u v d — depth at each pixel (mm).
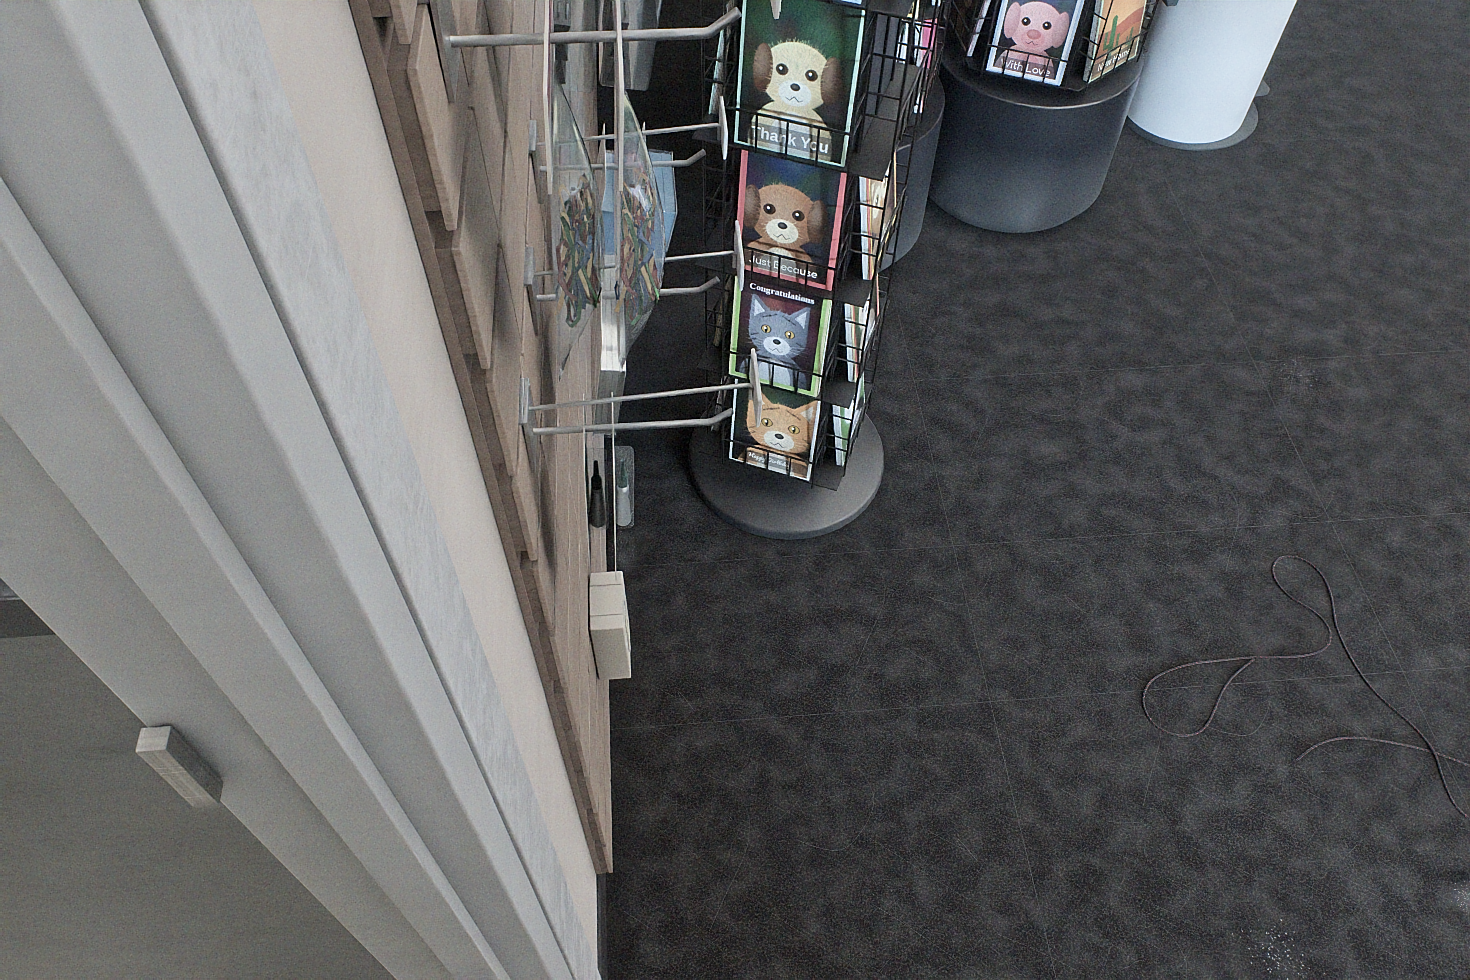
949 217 2196
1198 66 2186
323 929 1076
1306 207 2227
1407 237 2178
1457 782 1524
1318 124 2387
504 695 723
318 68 393
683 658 1620
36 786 760
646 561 1717
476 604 642
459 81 569
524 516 728
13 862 869
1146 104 2310
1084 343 2000
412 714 465
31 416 284
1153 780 1520
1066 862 1453
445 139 519
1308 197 2245
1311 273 2115
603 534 1558
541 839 808
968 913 1414
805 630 1650
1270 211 2218
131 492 312
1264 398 1928
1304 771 1531
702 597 1681
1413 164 2311
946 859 1454
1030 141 1980
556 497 937
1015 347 1992
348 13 439
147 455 300
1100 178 2129
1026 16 1850
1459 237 2180
